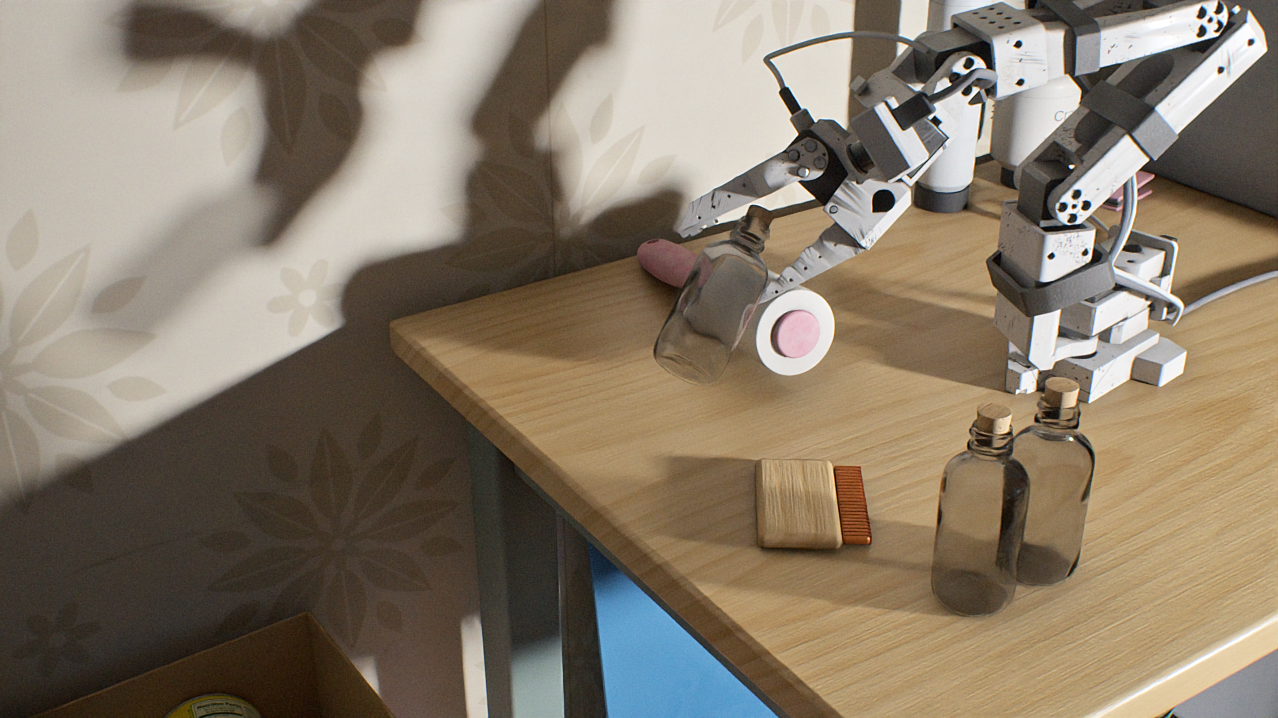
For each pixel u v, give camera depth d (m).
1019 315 0.823
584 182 1.018
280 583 1.010
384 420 1.004
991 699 0.615
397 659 1.097
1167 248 0.852
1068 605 0.672
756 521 0.736
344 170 0.912
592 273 1.012
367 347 0.973
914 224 1.087
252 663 0.987
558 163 0.999
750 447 0.801
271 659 0.995
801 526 0.715
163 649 0.978
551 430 0.819
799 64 1.083
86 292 0.852
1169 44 0.745
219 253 0.888
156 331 0.885
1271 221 1.087
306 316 0.938
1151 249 0.855
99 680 0.960
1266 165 1.082
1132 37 0.739
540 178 0.996
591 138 1.006
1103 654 0.640
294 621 0.994
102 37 0.800
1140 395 0.850
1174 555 0.707
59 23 0.785
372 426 1.000
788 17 1.060
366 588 1.053
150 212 0.854
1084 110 0.802
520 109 0.965
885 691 0.620
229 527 0.969
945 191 1.101
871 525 0.732
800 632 0.656
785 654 0.642
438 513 1.063
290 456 0.973
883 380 0.869
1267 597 0.676
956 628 0.658
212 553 0.970
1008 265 0.830
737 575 0.695
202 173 0.862
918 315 0.948
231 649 0.972
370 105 0.904
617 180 1.033
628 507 0.748
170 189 0.855
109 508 0.915
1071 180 0.774
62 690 0.948
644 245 1.009
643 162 1.039
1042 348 0.820
